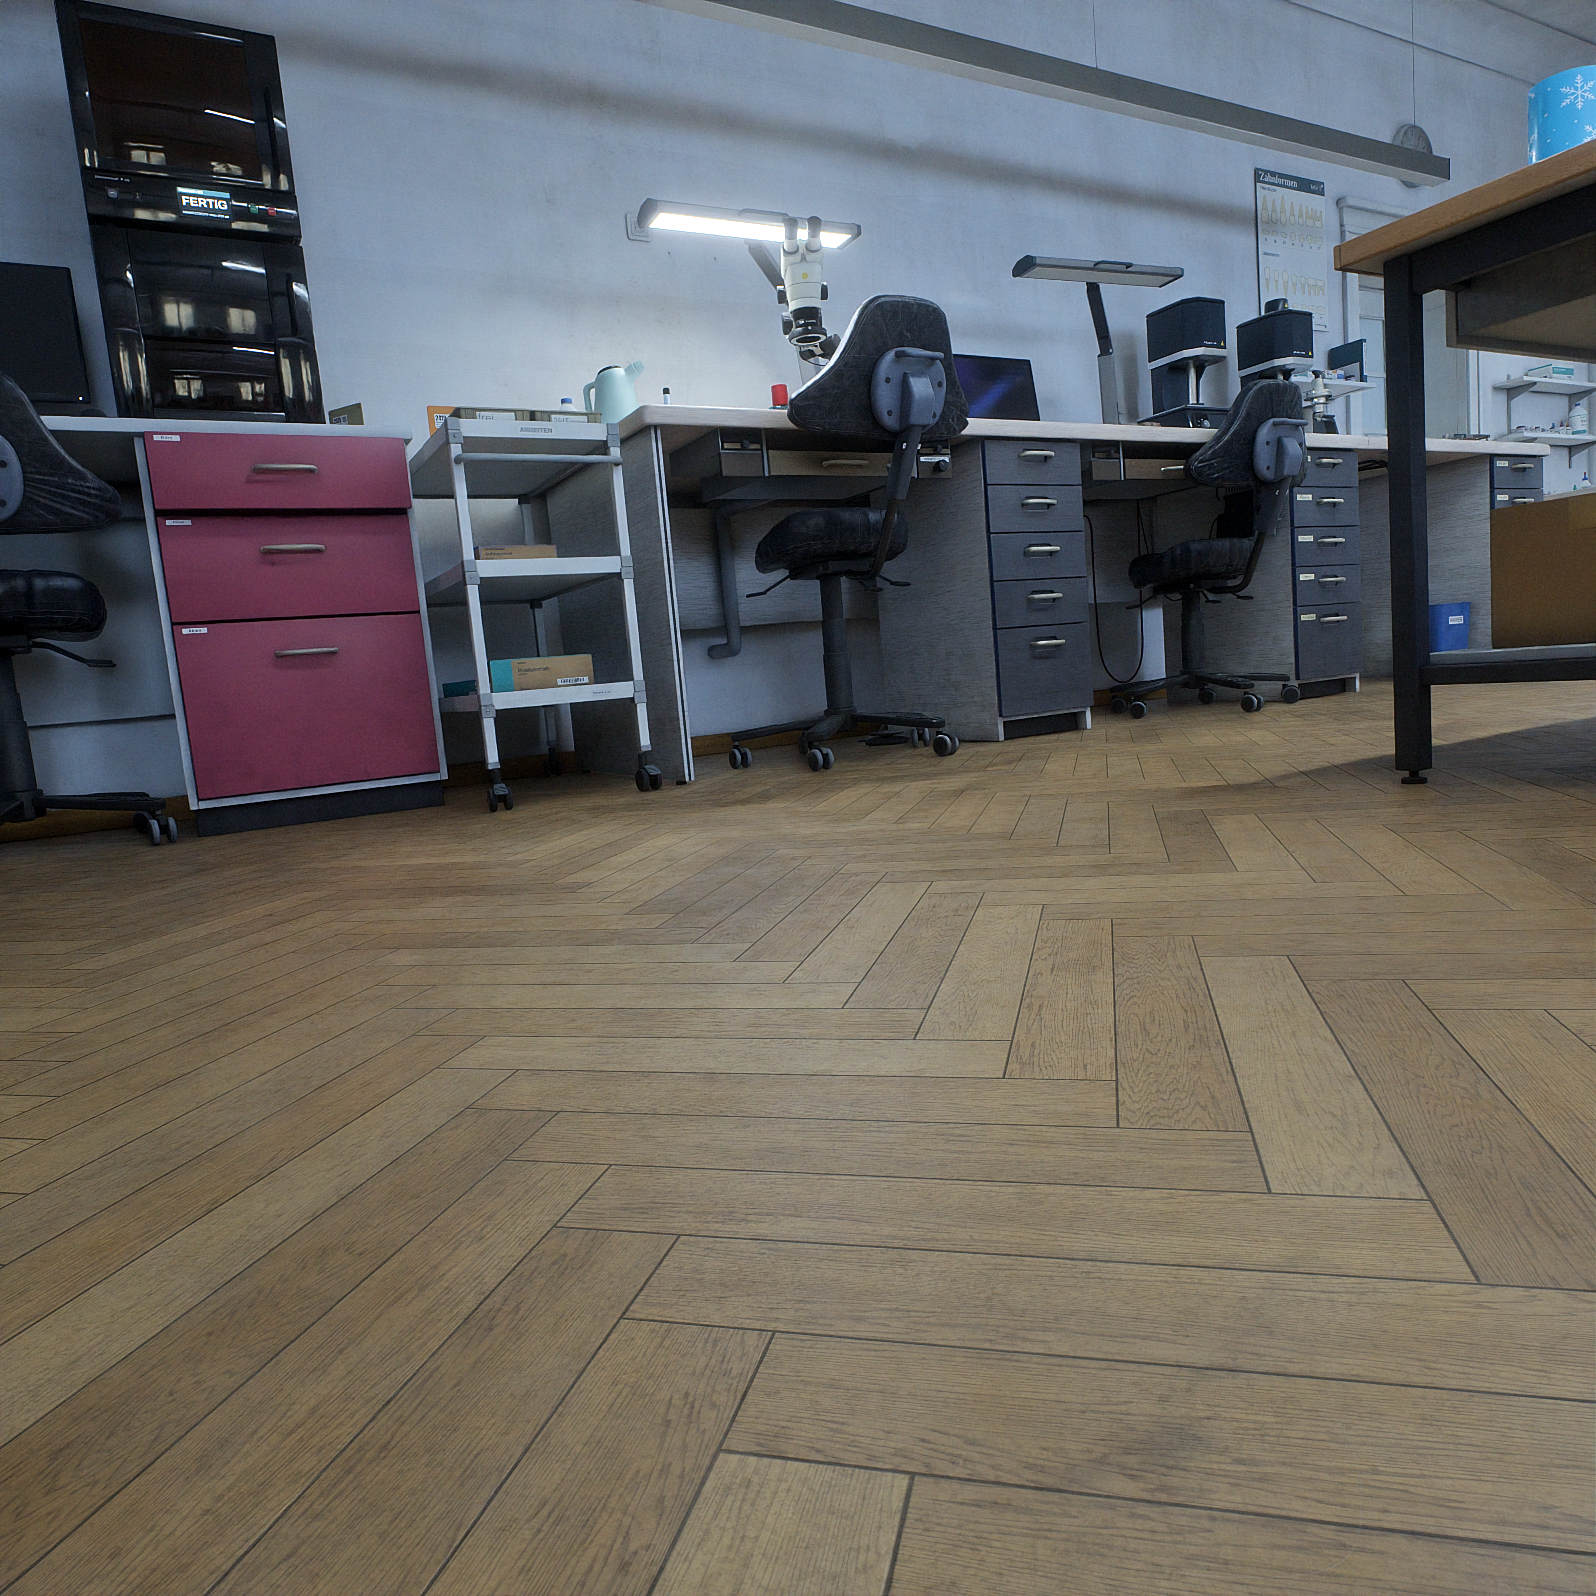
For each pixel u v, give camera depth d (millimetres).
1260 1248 484
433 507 3389
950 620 3458
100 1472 404
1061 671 3409
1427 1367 398
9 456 2195
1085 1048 742
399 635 2738
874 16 3227
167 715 3071
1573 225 1486
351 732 2696
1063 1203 538
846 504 4118
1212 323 4392
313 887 1711
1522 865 1157
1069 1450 373
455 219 3372
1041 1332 438
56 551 2882
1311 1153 567
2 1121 785
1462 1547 320
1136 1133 608
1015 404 4221
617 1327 467
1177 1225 509
